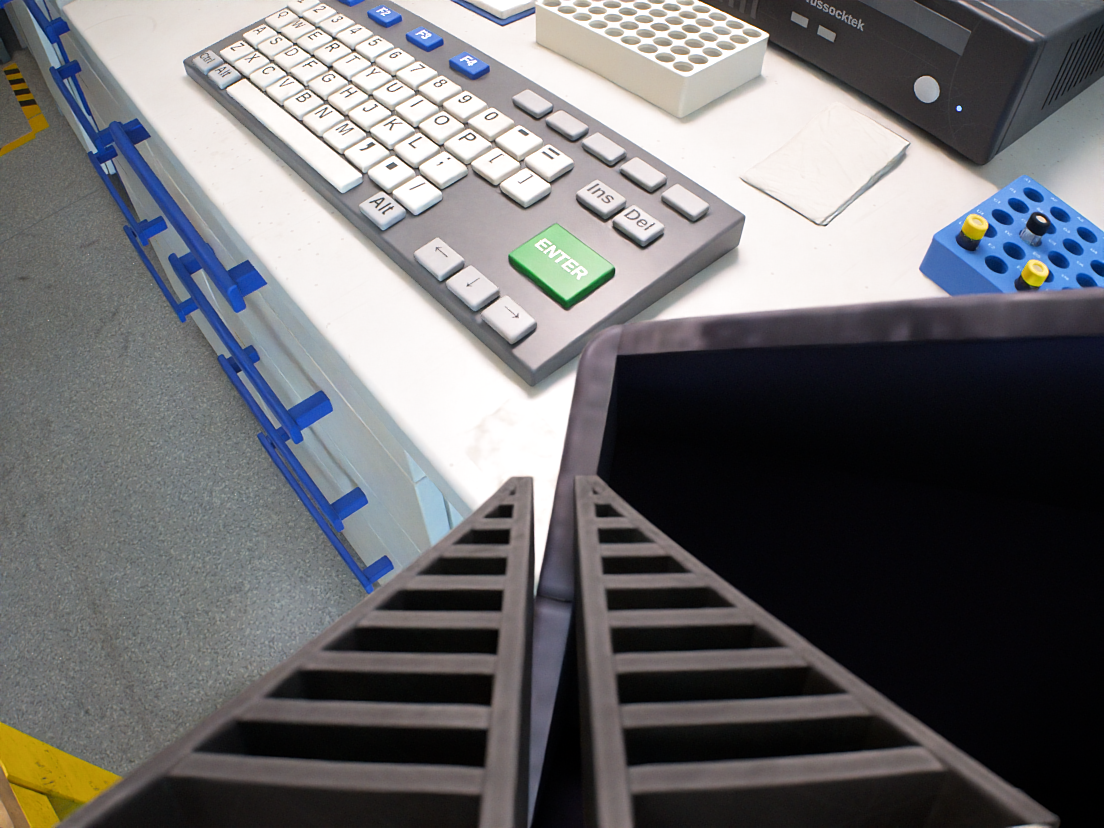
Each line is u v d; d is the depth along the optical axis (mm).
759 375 132
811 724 72
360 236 385
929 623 214
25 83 2170
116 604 1205
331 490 952
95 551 1258
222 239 623
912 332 97
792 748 74
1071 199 418
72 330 1548
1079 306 82
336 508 713
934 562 216
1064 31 368
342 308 357
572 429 136
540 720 129
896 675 212
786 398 145
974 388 112
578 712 219
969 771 62
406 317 354
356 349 343
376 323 352
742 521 223
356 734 73
